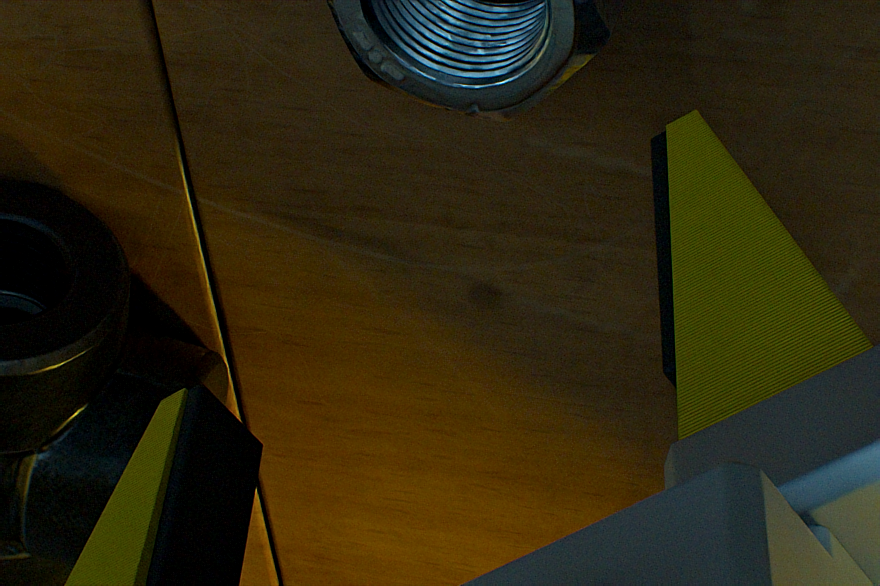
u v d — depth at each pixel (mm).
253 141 286
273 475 334
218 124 285
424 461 321
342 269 298
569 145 270
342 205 289
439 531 332
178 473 190
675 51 255
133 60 282
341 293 301
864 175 259
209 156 290
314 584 351
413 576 342
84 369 286
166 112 287
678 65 256
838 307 145
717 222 163
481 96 245
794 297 149
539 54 239
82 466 291
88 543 189
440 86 246
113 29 279
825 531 130
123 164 296
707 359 150
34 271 302
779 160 261
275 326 310
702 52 254
